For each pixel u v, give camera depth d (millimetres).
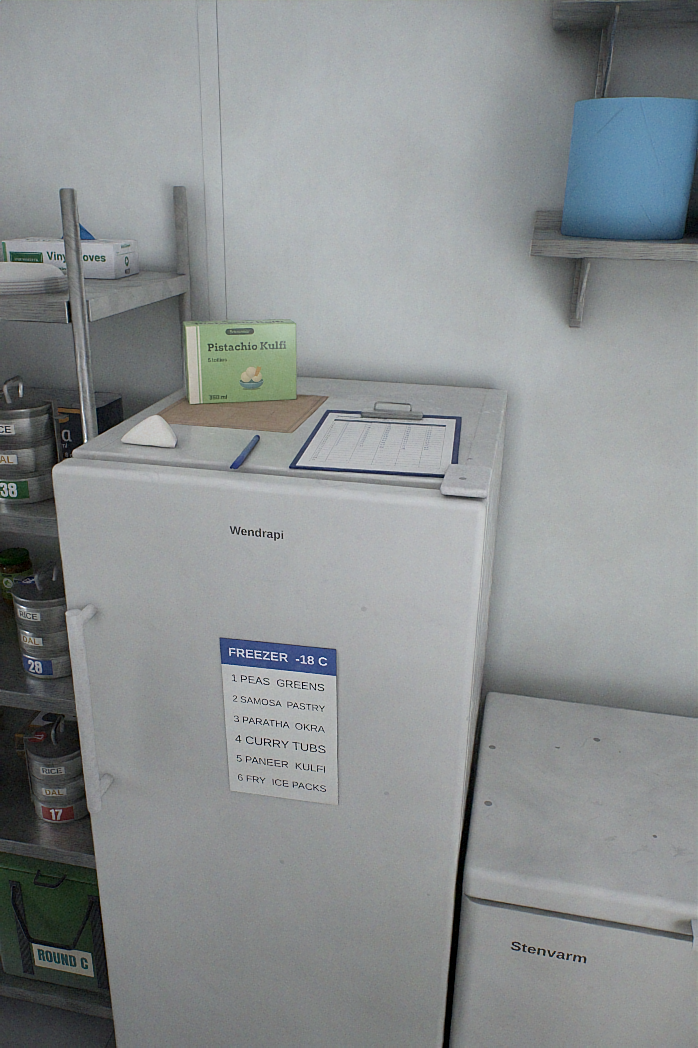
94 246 1585
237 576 1207
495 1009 1421
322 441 1309
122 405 1809
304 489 1142
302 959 1443
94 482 1202
